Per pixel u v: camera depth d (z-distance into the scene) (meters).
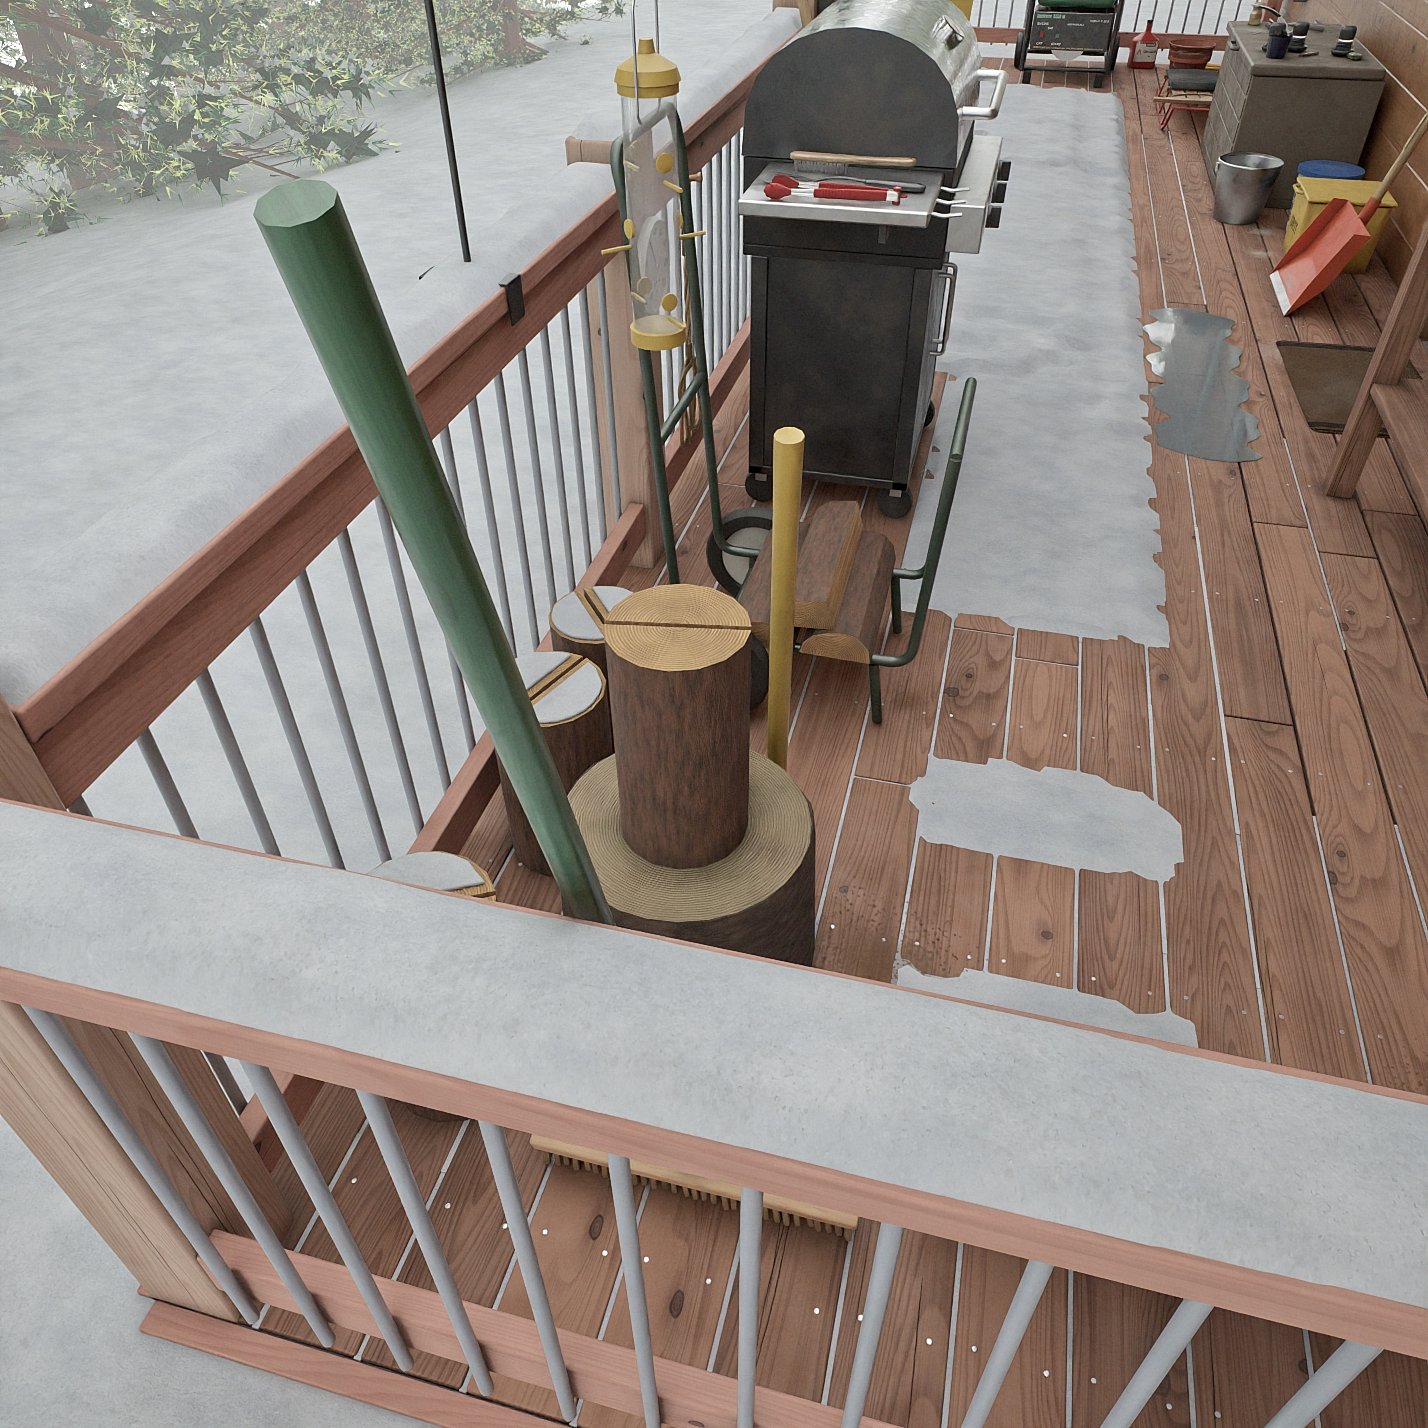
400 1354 1.261
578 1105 0.641
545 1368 1.213
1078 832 2.034
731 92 2.732
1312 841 2.020
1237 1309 0.582
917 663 2.435
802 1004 0.660
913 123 2.283
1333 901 1.918
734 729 1.436
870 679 2.200
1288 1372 1.350
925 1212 0.602
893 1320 1.400
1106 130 5.810
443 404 1.578
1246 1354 1.366
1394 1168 0.594
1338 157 4.765
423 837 1.799
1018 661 2.438
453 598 0.484
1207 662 2.429
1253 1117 0.615
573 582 2.352
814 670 2.420
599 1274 1.446
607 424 2.510
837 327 2.604
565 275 1.935
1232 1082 0.636
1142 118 6.262
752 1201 0.794
